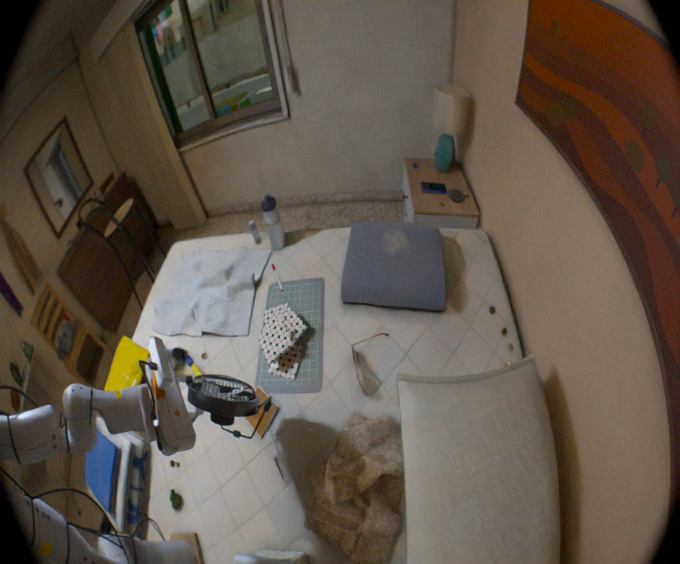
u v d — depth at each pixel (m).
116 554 0.159
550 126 0.426
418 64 1.229
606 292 0.289
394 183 1.893
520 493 0.260
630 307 0.206
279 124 1.615
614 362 0.245
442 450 0.350
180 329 0.819
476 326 0.712
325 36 1.170
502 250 0.850
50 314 0.885
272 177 1.949
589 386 0.323
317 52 1.246
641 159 0.126
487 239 0.910
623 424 0.178
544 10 0.279
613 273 0.264
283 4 1.015
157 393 0.341
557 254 0.491
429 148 1.633
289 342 0.707
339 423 0.621
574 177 0.382
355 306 0.813
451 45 1.090
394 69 1.280
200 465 0.565
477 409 0.375
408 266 0.762
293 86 1.385
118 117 1.345
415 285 0.725
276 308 0.831
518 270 0.725
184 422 0.368
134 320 1.665
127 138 1.534
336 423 0.622
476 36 0.780
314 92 1.441
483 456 0.318
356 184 1.942
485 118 0.882
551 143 0.436
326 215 1.992
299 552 0.436
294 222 1.998
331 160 1.809
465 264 0.849
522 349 0.680
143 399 0.291
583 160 0.318
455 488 0.306
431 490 0.321
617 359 0.236
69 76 0.638
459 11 0.878
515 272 0.748
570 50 0.249
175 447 0.328
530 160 0.588
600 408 0.268
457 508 0.287
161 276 1.039
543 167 0.521
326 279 0.888
